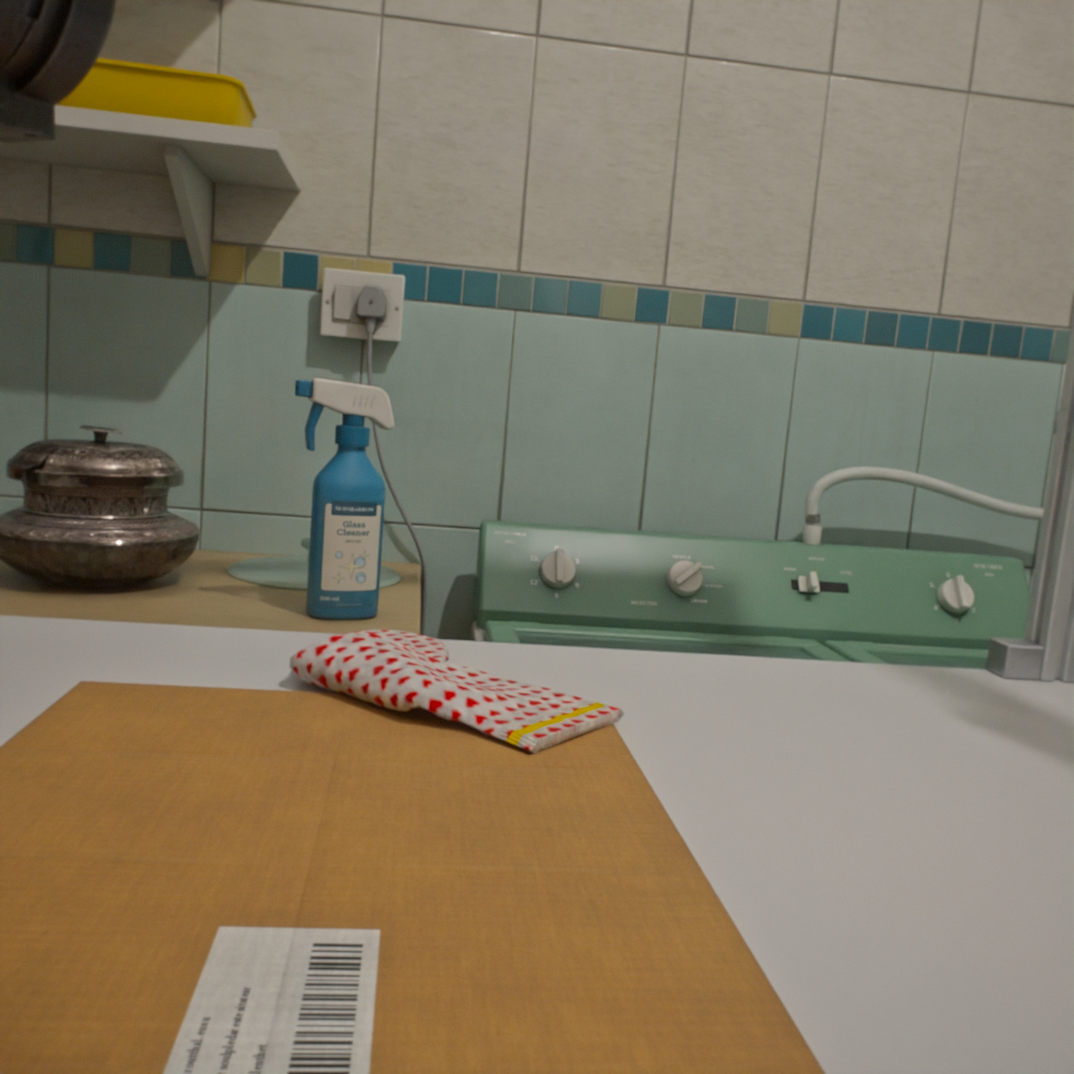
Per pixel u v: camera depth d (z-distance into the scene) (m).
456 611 1.356
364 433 0.941
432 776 0.438
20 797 0.381
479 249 1.291
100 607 0.923
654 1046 0.261
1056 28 1.333
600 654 0.708
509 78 1.265
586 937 0.313
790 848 0.402
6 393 1.252
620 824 0.403
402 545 1.335
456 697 0.510
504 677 0.625
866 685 0.683
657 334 1.334
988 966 0.323
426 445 1.319
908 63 1.318
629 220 1.307
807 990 0.300
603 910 0.331
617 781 0.451
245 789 0.407
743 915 0.343
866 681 0.695
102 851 0.343
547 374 1.325
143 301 1.255
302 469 1.306
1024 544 1.435
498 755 0.472
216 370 1.276
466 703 0.509
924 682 0.706
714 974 0.298
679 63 1.286
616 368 1.334
